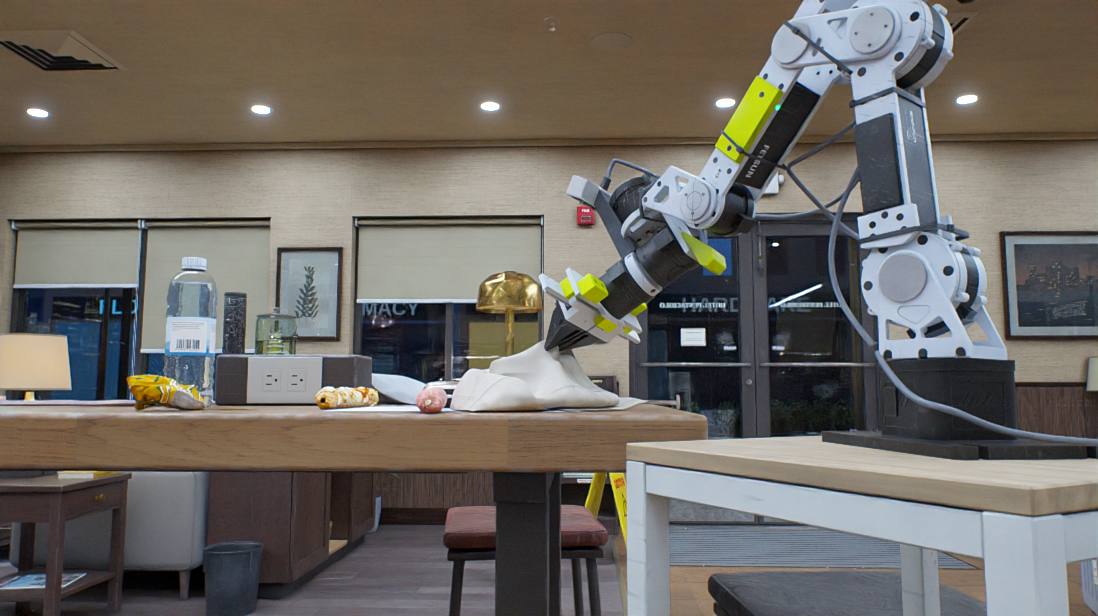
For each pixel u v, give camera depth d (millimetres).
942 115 5144
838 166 5555
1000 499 421
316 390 1174
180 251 5799
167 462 819
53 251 5837
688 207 851
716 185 837
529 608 885
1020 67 4376
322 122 5299
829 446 692
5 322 5772
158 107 5021
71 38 4018
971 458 557
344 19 3820
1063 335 5345
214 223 5763
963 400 630
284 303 5623
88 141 5715
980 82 4590
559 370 948
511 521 895
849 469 508
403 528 5297
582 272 5561
